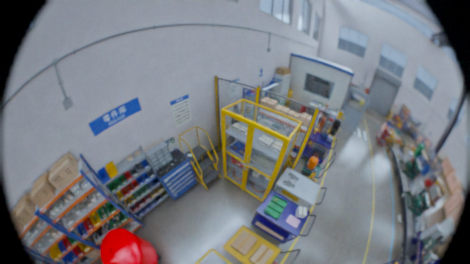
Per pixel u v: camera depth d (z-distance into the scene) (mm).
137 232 2175
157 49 1635
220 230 2496
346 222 2396
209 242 2281
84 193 1110
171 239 2226
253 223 2456
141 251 1367
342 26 6787
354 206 2685
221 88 3218
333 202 2879
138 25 1179
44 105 543
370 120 6759
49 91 557
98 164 1561
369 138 5117
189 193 3117
